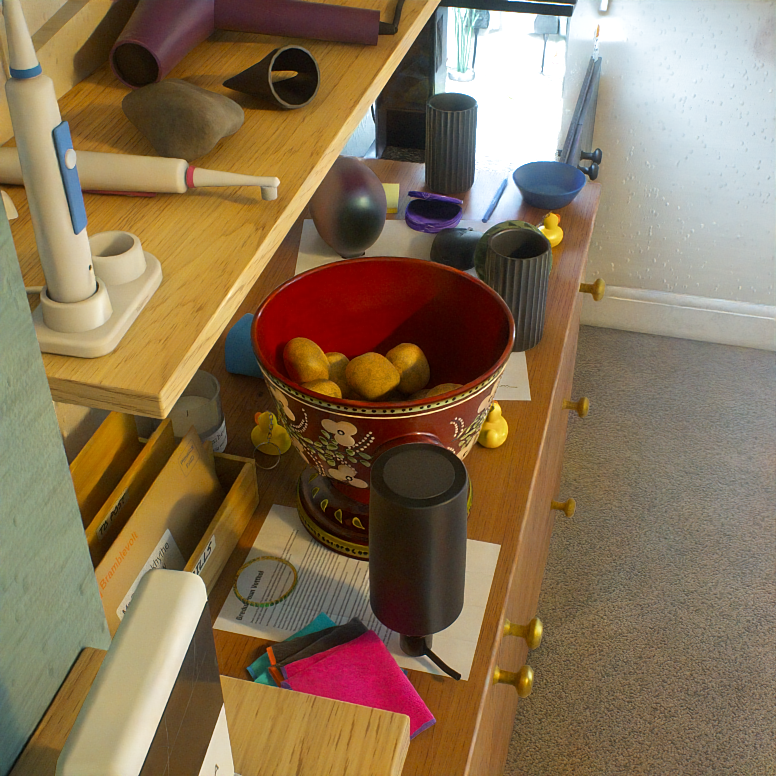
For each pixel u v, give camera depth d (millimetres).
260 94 933
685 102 2407
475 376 1083
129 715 312
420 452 875
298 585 1047
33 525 430
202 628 355
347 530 1064
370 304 1118
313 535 1093
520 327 1317
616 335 2761
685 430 2468
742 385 2597
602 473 2356
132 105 866
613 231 2637
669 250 2630
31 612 439
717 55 2330
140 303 692
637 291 2708
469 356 1091
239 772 439
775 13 2251
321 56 1039
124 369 651
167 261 747
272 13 1027
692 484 2328
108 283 700
